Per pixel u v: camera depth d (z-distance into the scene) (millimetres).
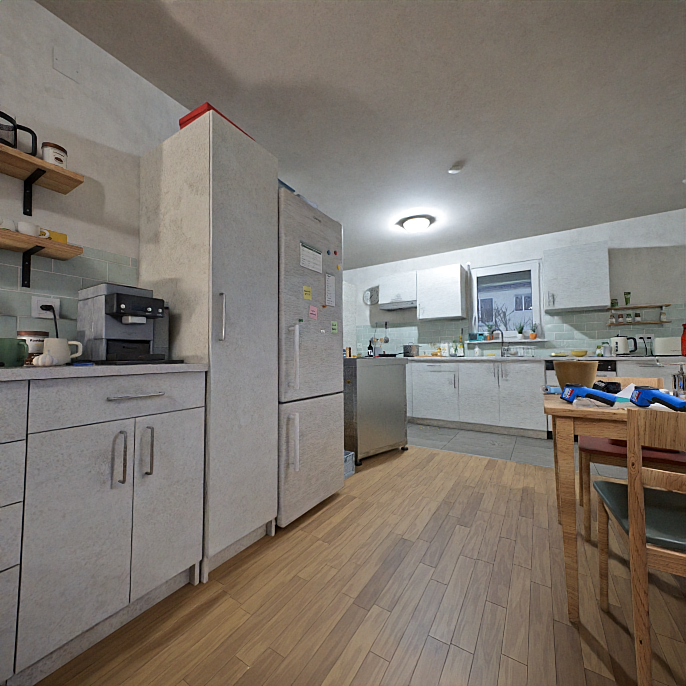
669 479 768
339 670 937
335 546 1530
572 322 3793
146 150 1724
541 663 960
